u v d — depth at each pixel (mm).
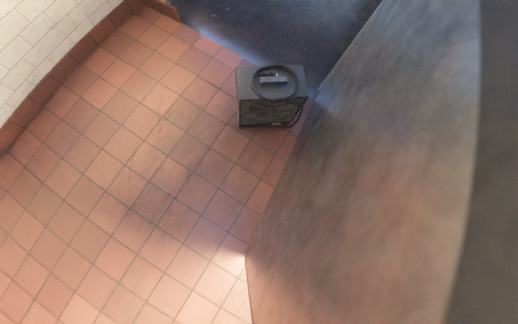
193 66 1051
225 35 1120
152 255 837
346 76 595
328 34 1222
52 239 788
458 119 148
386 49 371
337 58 1188
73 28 839
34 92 827
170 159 934
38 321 707
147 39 1052
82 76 960
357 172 274
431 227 133
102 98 951
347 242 221
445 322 96
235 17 1158
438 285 109
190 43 1080
